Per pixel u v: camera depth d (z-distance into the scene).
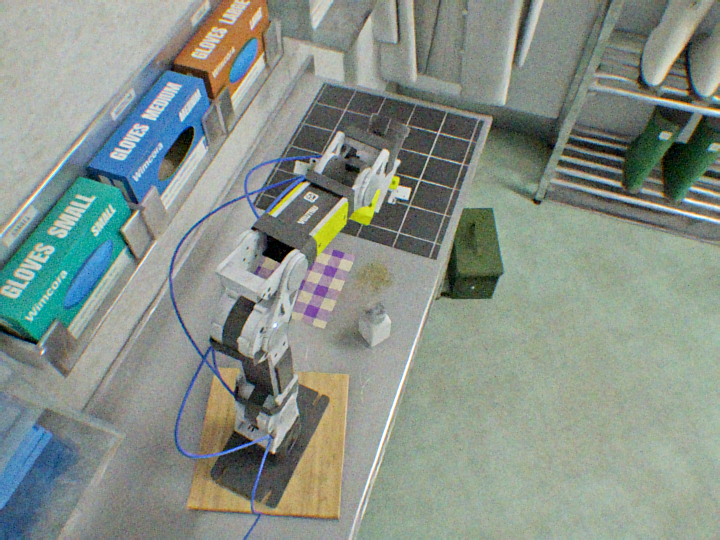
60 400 0.940
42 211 0.765
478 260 2.046
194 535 0.951
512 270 2.257
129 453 1.025
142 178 0.840
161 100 0.890
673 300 2.179
